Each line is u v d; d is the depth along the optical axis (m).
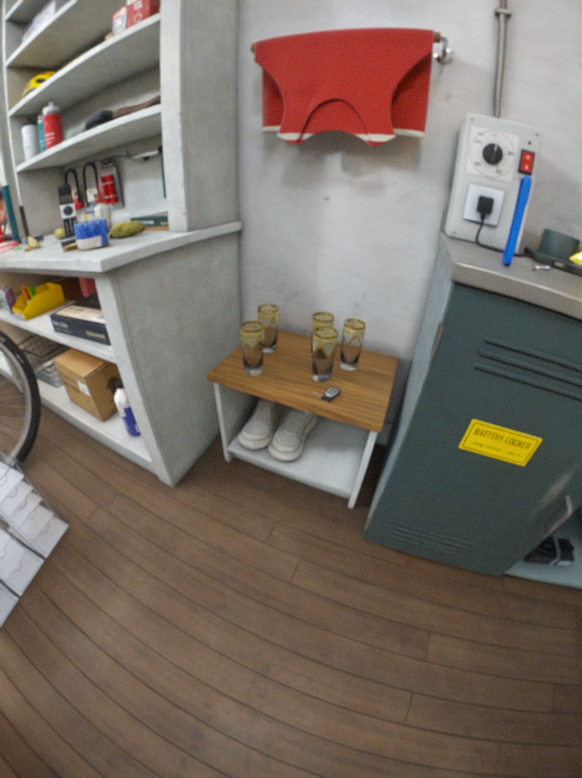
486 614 0.666
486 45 0.422
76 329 0.843
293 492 1.063
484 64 0.456
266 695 0.538
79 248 0.655
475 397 0.481
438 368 0.486
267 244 1.009
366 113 0.572
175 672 0.565
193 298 0.905
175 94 0.567
